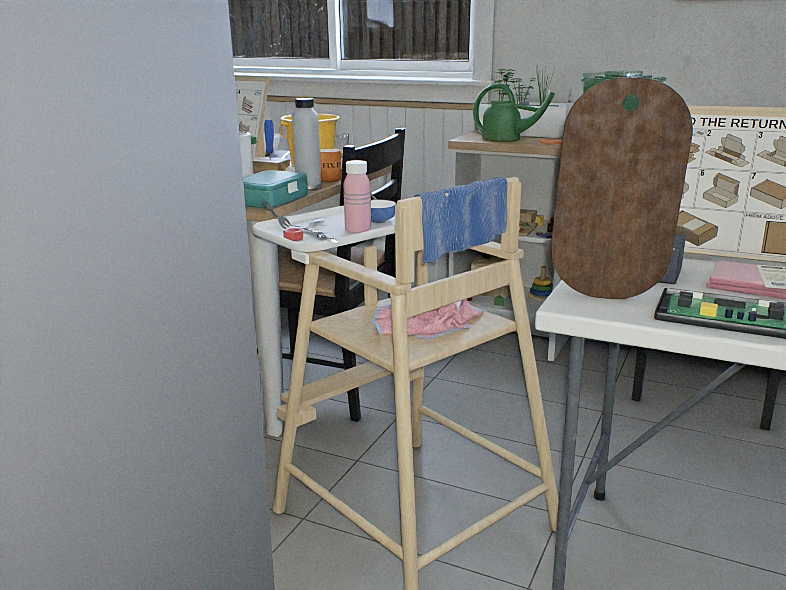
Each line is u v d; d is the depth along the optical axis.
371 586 1.743
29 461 0.375
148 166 0.419
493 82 3.108
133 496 0.447
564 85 3.005
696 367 2.820
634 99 2.500
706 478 2.143
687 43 2.773
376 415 2.494
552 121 2.909
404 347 1.520
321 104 3.475
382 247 2.857
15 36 0.336
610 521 1.962
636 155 1.310
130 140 0.404
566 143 1.331
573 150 1.332
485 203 1.583
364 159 2.221
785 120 1.591
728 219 1.623
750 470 2.181
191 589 0.513
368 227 1.851
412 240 1.477
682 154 1.291
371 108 3.372
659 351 2.948
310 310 1.768
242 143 2.300
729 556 1.836
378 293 2.919
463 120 3.210
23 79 0.342
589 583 1.749
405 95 3.296
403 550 1.593
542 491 1.864
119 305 0.414
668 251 1.353
